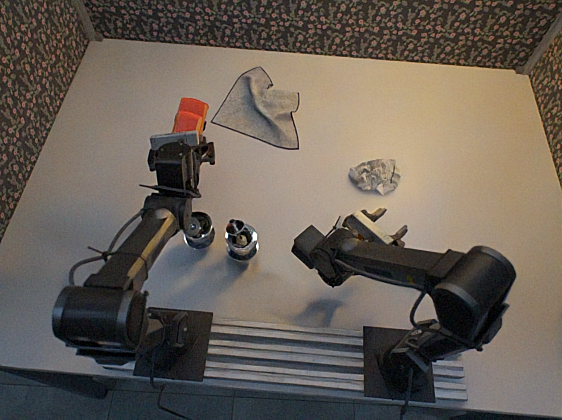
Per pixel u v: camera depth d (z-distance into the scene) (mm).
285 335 890
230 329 894
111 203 1069
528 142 1201
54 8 1149
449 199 1101
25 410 1562
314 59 1344
